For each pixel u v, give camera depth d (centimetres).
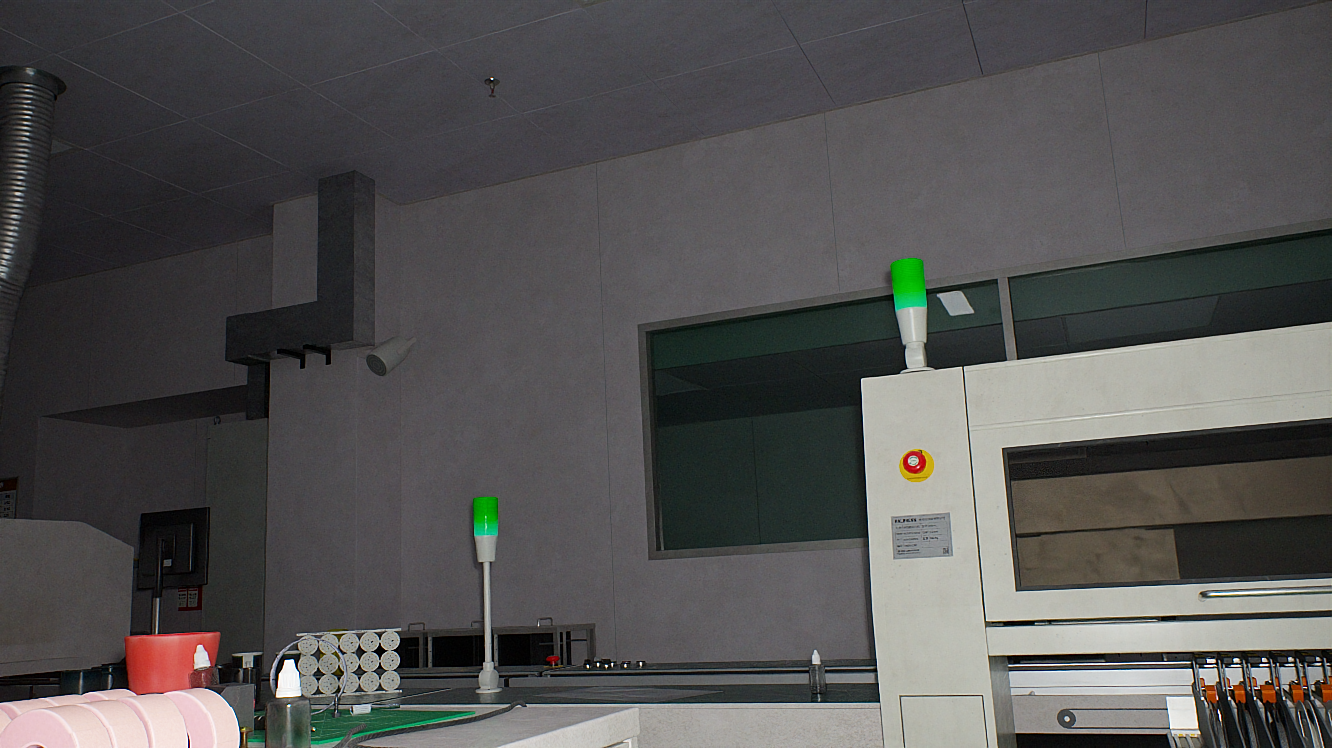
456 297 546.5
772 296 477.8
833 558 448.1
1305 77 405.9
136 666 122.9
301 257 546.3
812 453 648.5
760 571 459.7
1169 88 424.8
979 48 430.5
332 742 96.0
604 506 494.2
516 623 502.7
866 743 190.3
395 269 559.6
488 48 411.7
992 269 441.1
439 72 428.5
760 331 488.2
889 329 464.5
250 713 101.2
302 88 436.2
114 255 627.3
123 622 424.6
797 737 195.3
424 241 560.4
